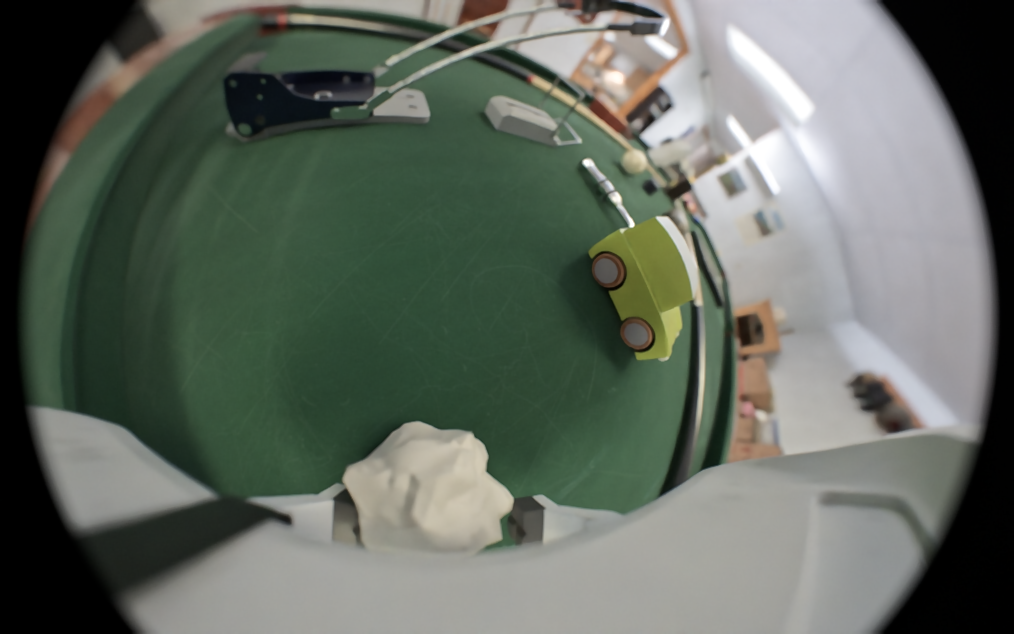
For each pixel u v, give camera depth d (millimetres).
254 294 53
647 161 658
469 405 90
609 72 3504
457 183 119
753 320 1437
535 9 63
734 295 1843
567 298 136
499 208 130
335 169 81
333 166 81
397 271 90
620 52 2817
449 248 105
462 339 97
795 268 1043
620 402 139
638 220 262
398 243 93
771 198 1038
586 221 178
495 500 52
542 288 128
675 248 99
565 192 177
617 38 2133
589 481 109
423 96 121
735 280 1778
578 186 195
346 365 70
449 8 457
